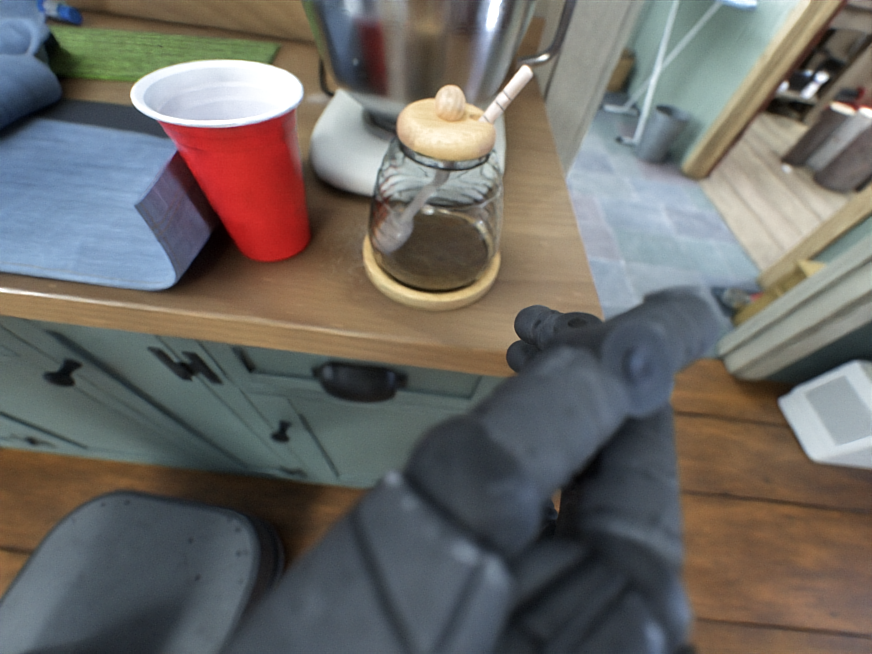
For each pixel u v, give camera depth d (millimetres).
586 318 87
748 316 1499
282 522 937
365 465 732
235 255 281
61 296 242
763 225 2118
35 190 293
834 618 929
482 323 264
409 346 254
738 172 2527
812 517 1085
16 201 283
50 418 647
